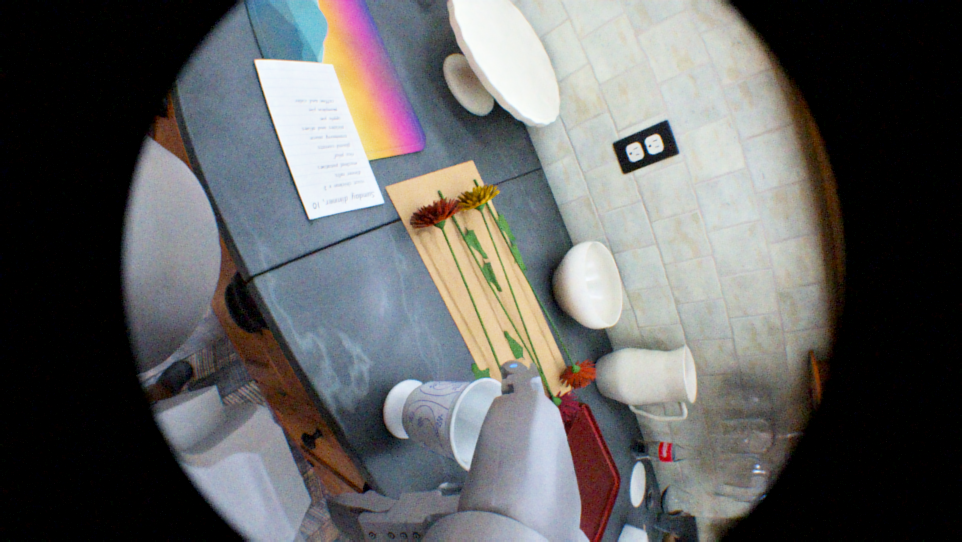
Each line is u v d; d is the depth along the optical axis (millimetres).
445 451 272
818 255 482
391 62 464
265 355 547
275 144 324
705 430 752
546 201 726
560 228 748
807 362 549
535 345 584
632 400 662
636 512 776
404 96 470
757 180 507
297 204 332
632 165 622
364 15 441
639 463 829
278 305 300
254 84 314
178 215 60
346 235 366
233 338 801
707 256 608
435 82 532
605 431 720
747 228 546
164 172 58
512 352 534
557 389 608
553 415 159
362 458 326
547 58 618
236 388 924
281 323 298
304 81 355
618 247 713
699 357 695
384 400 359
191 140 263
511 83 489
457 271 480
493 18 497
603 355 782
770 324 577
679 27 481
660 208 628
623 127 608
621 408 805
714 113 507
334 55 392
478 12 467
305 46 363
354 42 420
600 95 608
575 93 634
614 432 753
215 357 900
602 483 659
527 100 516
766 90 442
